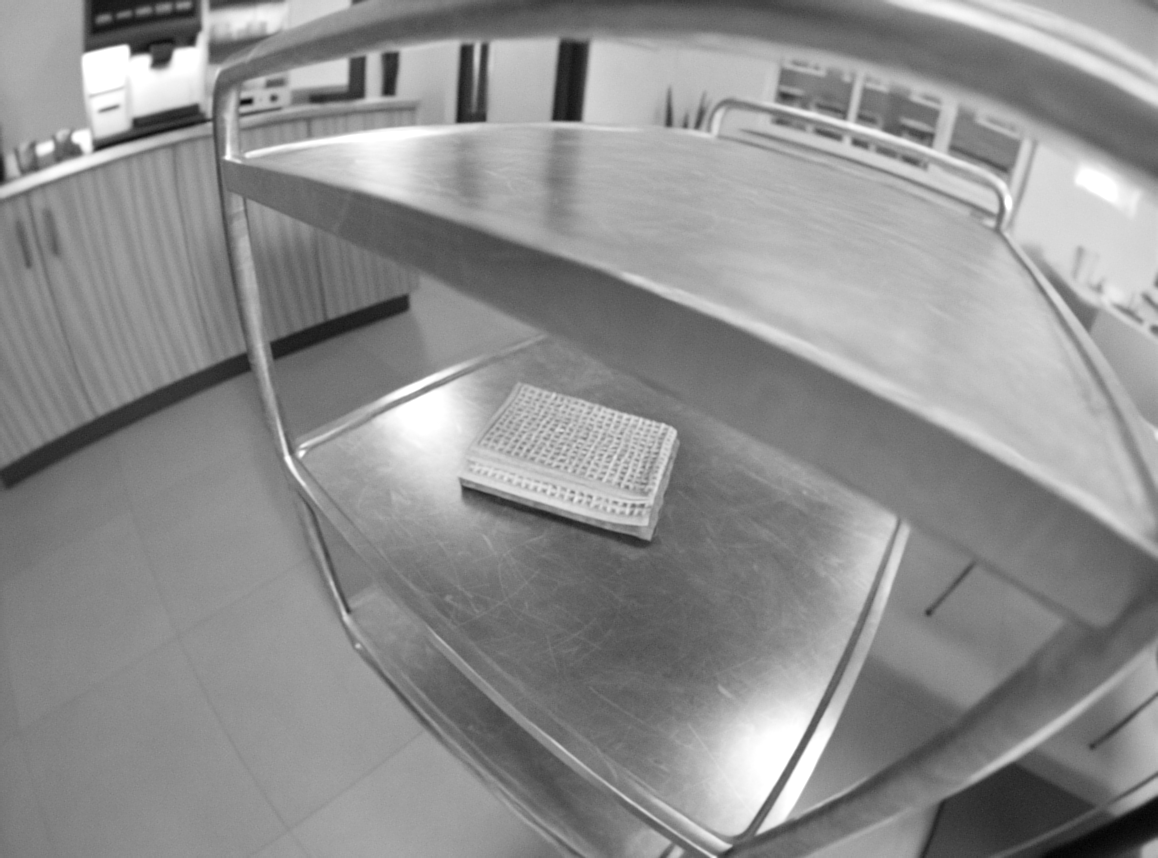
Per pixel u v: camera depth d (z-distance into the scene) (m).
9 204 0.714
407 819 0.660
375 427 0.583
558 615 0.410
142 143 0.957
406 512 0.484
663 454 0.535
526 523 0.491
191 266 1.274
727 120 3.482
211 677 0.785
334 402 1.571
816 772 0.767
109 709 0.648
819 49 0.076
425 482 0.520
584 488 0.495
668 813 0.273
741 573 0.461
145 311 1.205
